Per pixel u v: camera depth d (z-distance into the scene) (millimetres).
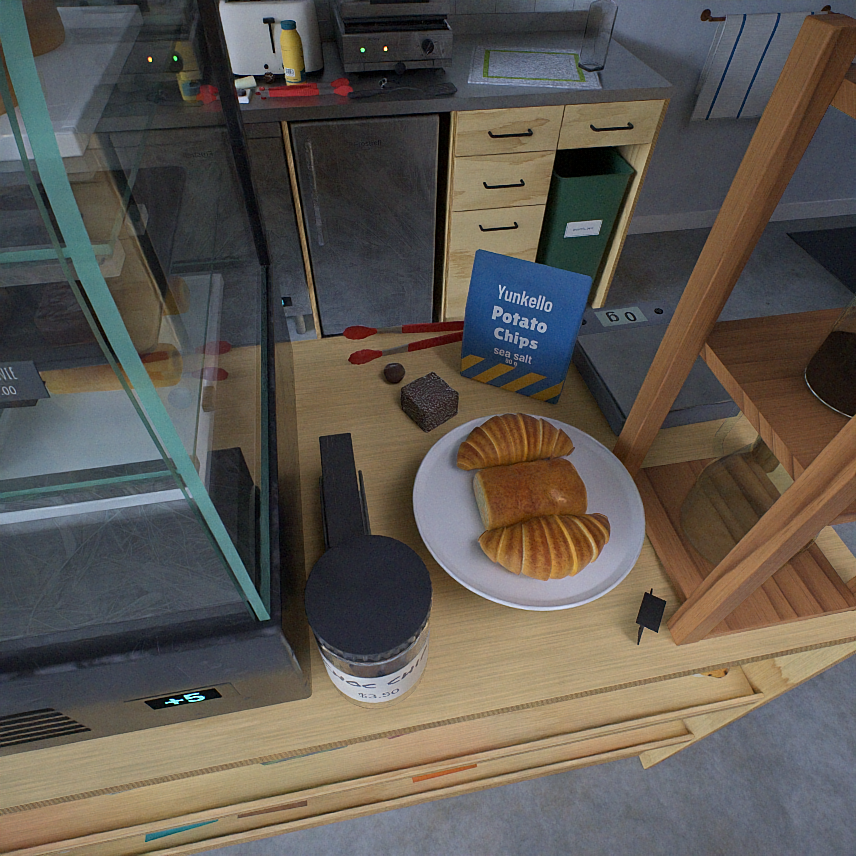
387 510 734
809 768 1335
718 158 2660
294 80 1665
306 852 1218
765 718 1405
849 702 1432
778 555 462
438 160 2004
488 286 760
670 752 1192
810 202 2943
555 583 571
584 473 662
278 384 633
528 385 847
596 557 561
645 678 601
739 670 918
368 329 939
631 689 897
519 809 1274
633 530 612
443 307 2274
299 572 594
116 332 216
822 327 565
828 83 372
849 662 1497
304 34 1670
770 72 2320
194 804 789
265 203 1808
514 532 561
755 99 2395
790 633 635
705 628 589
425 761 828
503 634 630
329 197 1837
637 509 626
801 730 1388
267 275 729
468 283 2184
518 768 1067
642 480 746
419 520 612
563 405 860
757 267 2701
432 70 1816
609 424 829
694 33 2223
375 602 474
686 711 856
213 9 528
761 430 489
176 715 530
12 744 506
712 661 614
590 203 2042
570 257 2216
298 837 1235
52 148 178
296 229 1903
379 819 1259
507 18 2055
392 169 1806
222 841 971
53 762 543
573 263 2242
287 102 1625
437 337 922
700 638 616
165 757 547
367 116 1689
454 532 608
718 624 621
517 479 602
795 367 526
